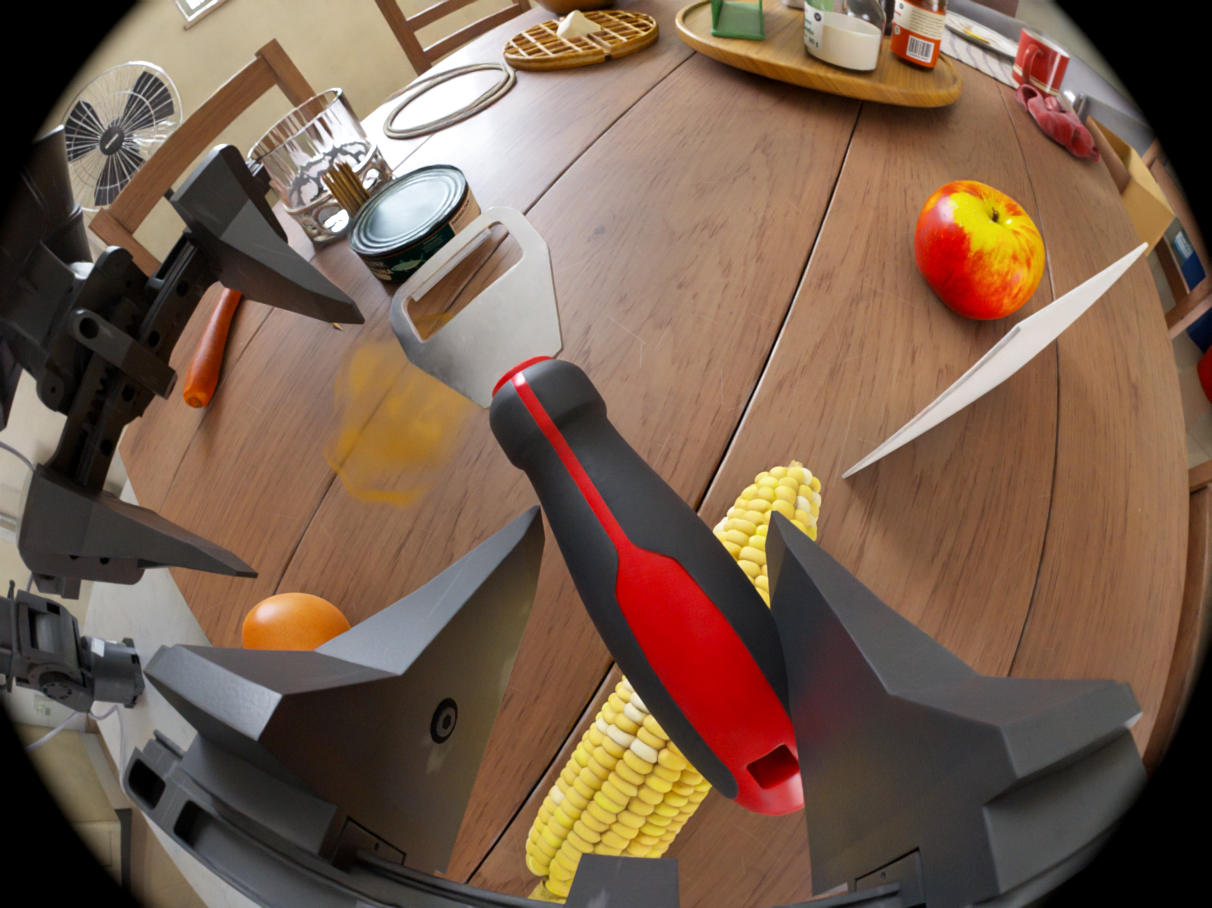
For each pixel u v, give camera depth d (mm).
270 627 143
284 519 222
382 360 245
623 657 89
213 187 91
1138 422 144
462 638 71
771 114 276
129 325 95
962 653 141
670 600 84
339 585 202
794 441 188
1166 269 284
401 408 230
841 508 175
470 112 341
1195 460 588
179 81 689
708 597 85
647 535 89
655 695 85
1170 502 120
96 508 72
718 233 236
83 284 72
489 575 79
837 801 53
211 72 775
